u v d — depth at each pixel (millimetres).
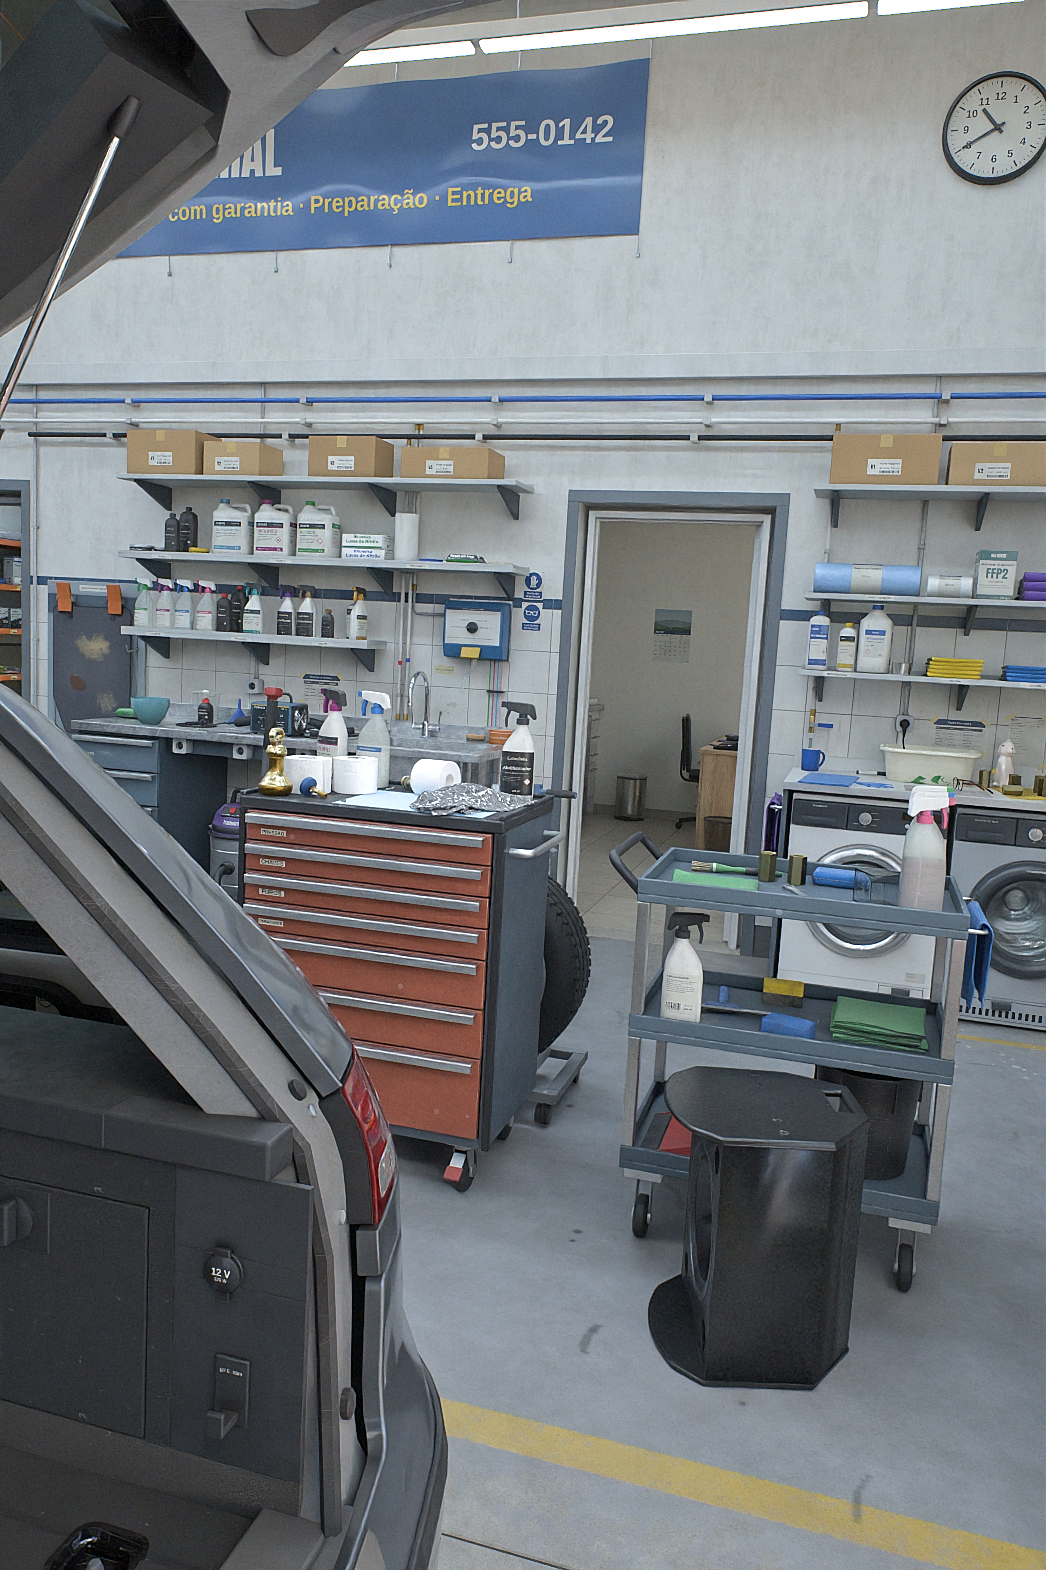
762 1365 2194
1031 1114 3630
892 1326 2433
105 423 5999
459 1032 2804
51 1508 982
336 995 2859
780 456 5052
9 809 945
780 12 4188
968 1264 2701
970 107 4668
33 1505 984
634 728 9427
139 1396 1000
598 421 5192
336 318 5573
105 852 1039
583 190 5150
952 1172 3184
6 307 903
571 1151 3179
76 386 6024
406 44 4590
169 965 995
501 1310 2410
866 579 4747
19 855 959
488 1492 1897
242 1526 973
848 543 5010
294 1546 936
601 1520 1851
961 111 4679
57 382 5985
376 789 3077
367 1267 1059
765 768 5210
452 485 5213
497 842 2734
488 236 5310
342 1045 1119
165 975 962
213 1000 1018
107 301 5919
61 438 6084
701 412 5128
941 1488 1966
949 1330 2430
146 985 968
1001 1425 2138
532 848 3001
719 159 4993
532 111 5185
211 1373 977
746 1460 2006
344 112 5428
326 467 5357
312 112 5472
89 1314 1006
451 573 5545
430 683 5639
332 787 3070
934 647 4955
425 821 2779
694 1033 2611
